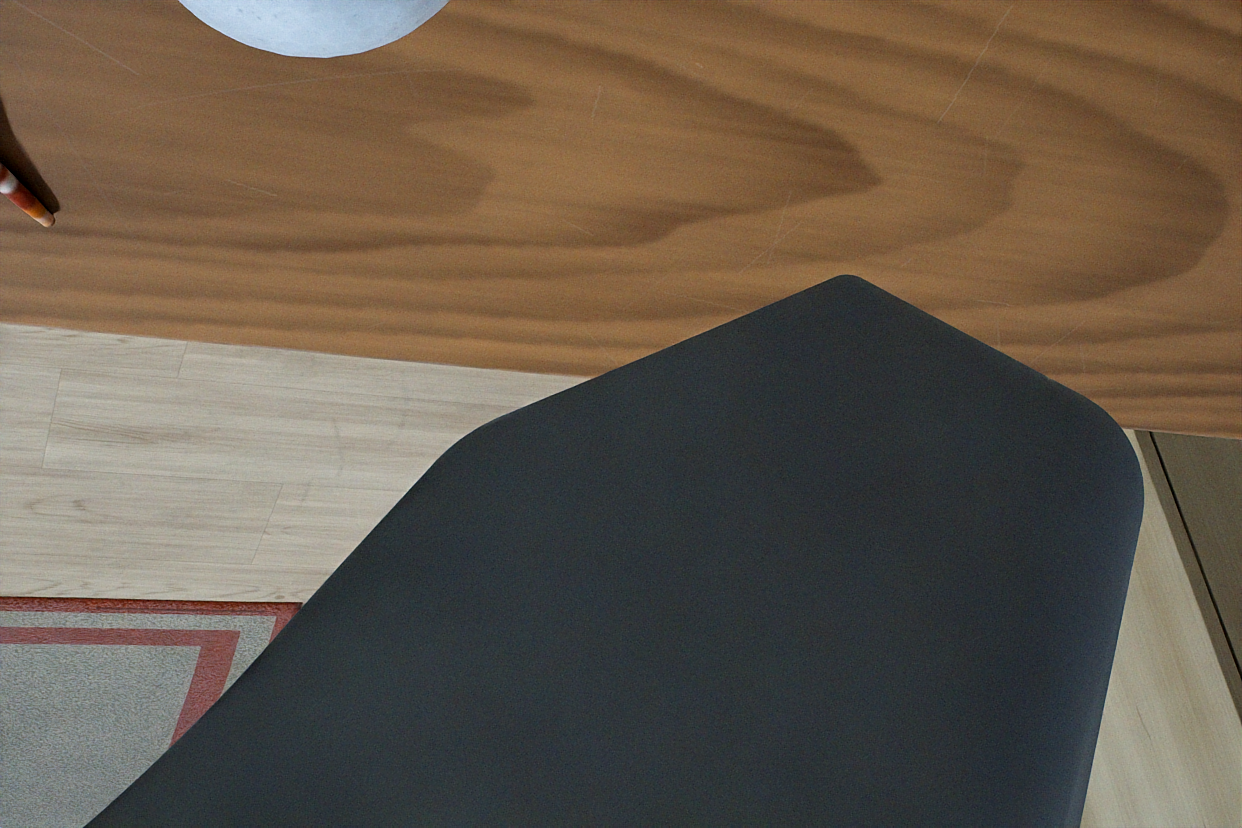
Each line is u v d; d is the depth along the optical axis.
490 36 0.253
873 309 0.081
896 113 0.280
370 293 0.297
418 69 0.256
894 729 0.057
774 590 0.063
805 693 0.058
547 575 0.062
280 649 0.058
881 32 0.264
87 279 0.283
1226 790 1.447
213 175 0.268
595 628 0.060
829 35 0.263
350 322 0.303
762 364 0.076
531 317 0.310
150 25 0.241
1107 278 0.327
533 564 0.063
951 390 0.076
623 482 0.067
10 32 0.239
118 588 2.108
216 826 0.051
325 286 0.294
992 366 0.078
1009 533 0.067
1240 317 0.345
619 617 0.061
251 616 2.205
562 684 0.057
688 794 0.054
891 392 0.075
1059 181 0.301
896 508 0.068
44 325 0.291
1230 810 1.441
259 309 0.296
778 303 0.081
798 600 0.063
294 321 0.300
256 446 1.904
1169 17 0.271
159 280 0.286
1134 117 0.290
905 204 0.300
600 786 0.054
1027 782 0.058
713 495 0.067
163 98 0.253
